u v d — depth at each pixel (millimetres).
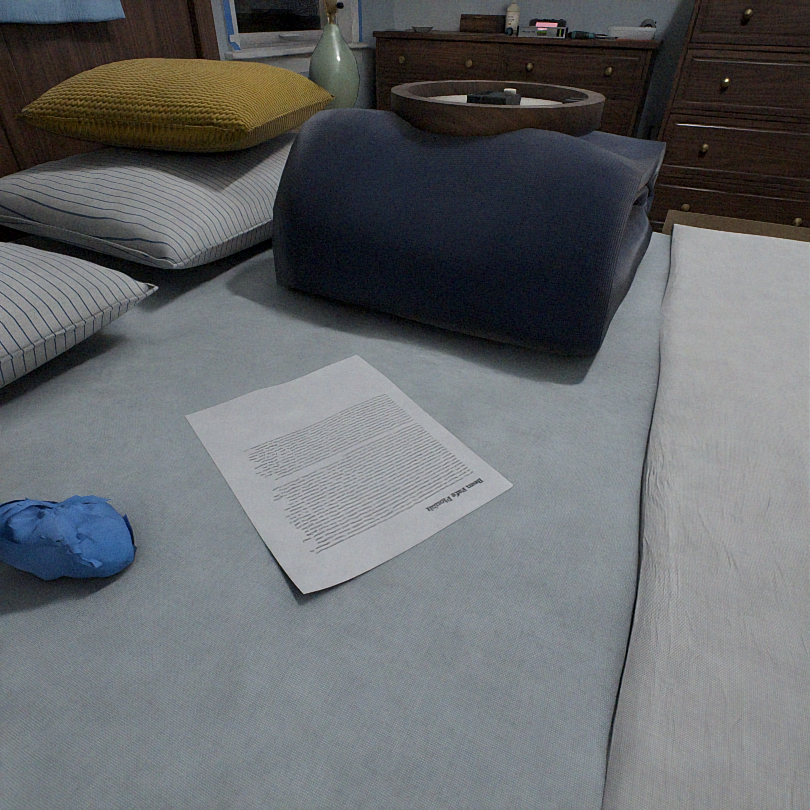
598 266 582
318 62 1594
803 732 322
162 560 416
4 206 871
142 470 496
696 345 697
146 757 309
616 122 2433
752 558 424
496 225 616
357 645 363
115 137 847
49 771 301
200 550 424
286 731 319
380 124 707
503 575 414
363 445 532
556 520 456
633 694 339
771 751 313
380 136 696
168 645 359
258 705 329
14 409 564
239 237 836
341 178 697
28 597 387
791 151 2017
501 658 361
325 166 707
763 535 443
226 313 753
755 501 474
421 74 2664
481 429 556
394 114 726
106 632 369
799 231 1480
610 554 432
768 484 491
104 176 837
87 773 302
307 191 709
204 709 325
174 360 646
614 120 2432
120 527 409
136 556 419
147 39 1199
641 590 400
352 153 698
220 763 303
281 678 343
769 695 339
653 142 832
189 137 817
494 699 338
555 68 2417
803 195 2075
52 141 1071
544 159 611
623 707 333
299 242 729
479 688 343
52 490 478
